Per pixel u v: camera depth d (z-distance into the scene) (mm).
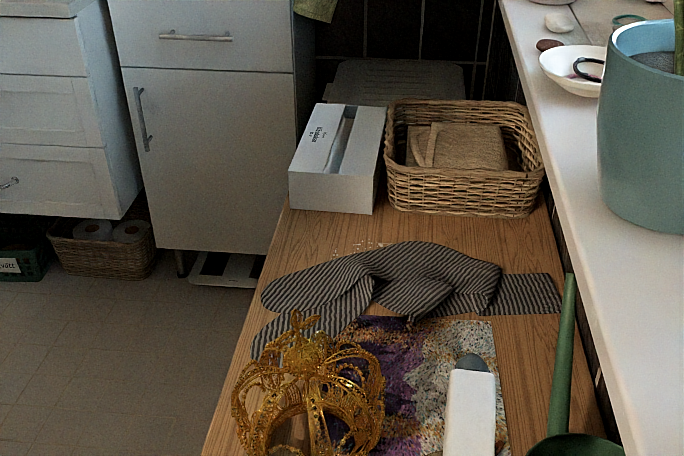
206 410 1605
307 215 943
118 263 1966
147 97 1637
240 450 621
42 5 1411
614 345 352
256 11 1488
